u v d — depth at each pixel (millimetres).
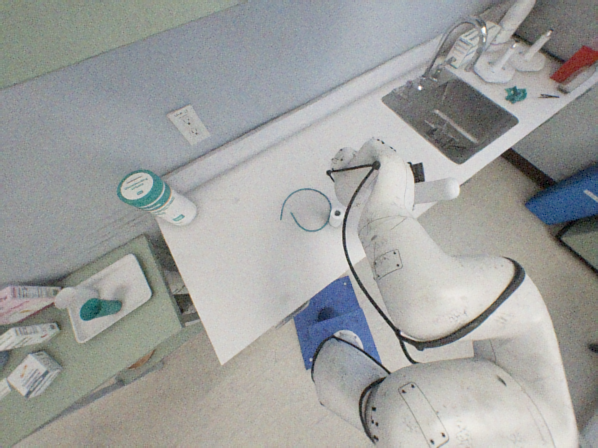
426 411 165
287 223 694
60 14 151
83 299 656
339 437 1175
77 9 153
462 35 907
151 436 1181
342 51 689
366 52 756
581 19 878
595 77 953
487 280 176
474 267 186
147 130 526
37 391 599
